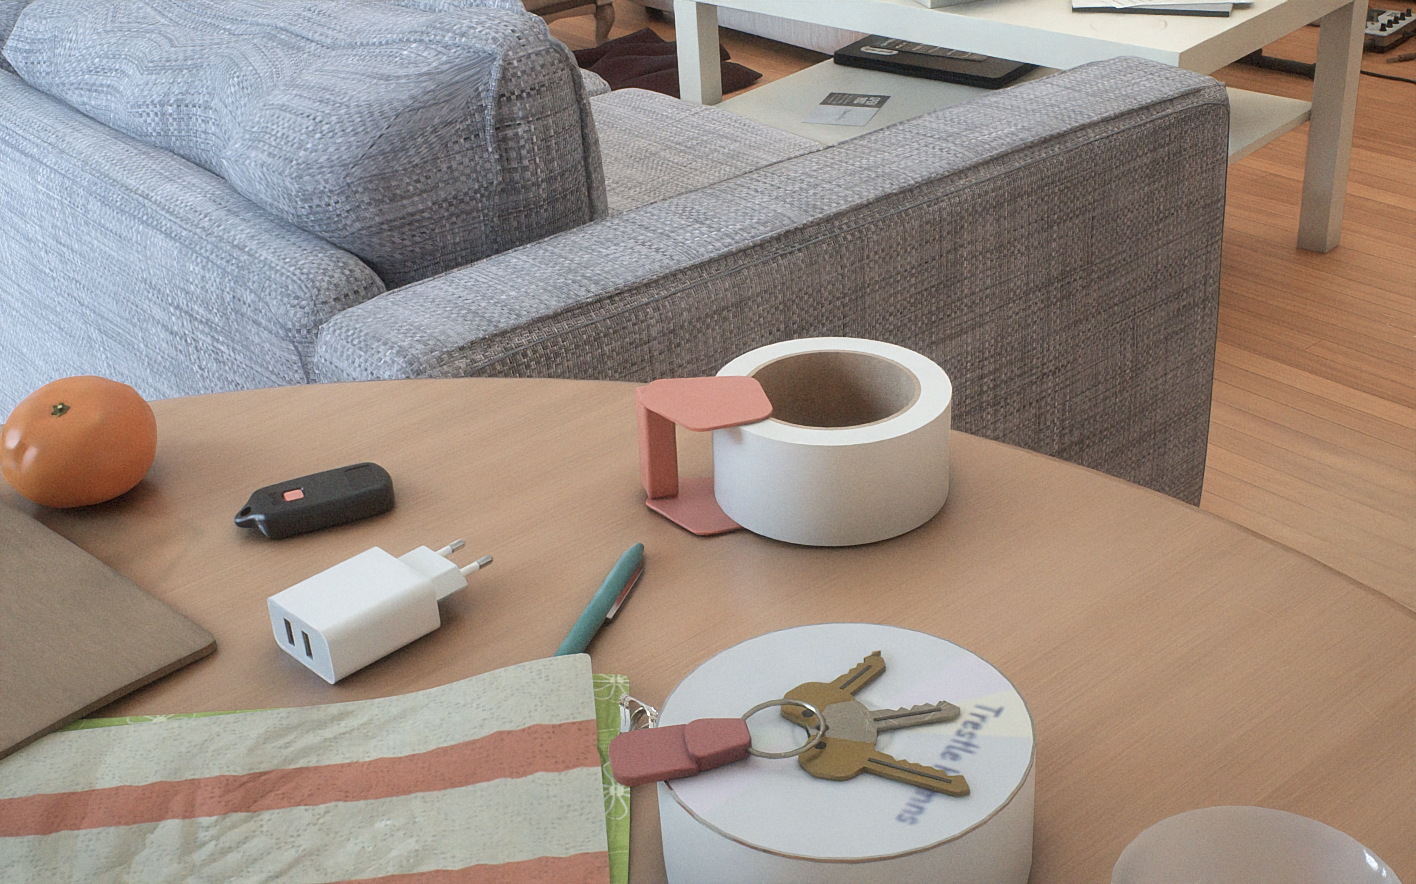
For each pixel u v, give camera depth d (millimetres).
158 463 850
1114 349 1649
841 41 3719
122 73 1586
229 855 597
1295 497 2163
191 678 693
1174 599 700
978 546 743
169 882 587
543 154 1351
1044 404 1605
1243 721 632
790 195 1392
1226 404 2380
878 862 511
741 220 1352
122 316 1525
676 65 3717
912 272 1430
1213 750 619
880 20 2570
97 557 777
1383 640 669
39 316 1707
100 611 728
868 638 605
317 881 583
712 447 778
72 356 1672
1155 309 1672
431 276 1352
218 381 1408
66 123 1602
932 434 743
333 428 871
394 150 1304
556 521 781
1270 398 2387
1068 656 672
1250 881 562
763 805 533
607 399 881
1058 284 1558
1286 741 621
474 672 686
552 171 1363
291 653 702
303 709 666
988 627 691
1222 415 2354
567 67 1347
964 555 737
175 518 803
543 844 592
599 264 1285
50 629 716
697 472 811
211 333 1383
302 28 1471
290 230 1343
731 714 573
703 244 1315
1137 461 1739
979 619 696
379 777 628
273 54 1462
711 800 536
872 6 2570
